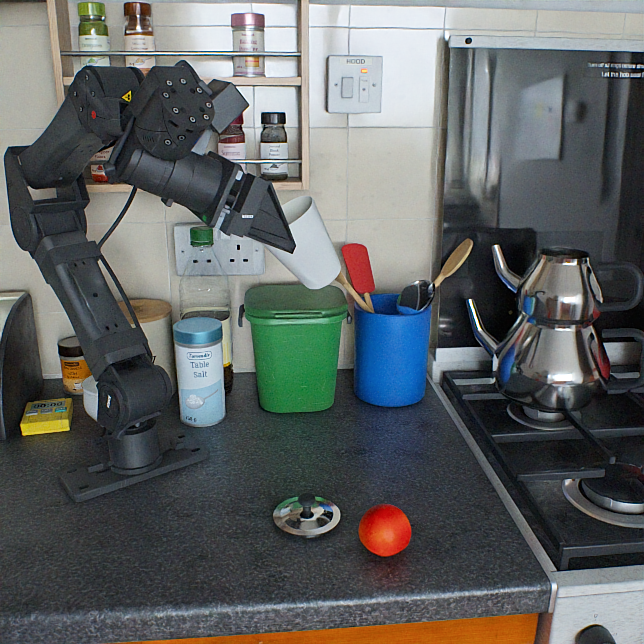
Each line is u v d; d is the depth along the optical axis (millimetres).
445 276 1090
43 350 1169
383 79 1079
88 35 965
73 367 1101
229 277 1160
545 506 846
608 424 1057
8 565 710
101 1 1008
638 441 1005
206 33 1030
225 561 722
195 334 964
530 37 1036
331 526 768
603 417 1081
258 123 1082
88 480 852
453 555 732
